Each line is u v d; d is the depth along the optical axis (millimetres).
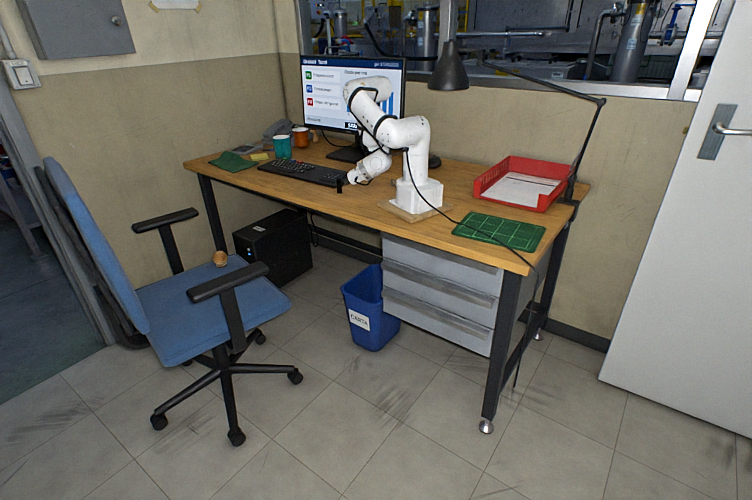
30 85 1356
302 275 2356
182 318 1305
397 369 1709
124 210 1762
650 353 1462
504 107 1582
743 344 1279
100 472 1345
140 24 1610
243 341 1250
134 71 1640
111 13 1453
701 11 1156
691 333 1353
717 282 1247
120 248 1794
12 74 1313
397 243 1313
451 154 1806
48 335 1950
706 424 1449
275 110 2259
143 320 1089
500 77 1572
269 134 2063
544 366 1705
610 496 1241
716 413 1419
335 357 1778
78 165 1577
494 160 1697
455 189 1490
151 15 1632
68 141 1529
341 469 1335
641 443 1391
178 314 1327
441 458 1361
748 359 1289
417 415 1510
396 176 1627
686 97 1255
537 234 1164
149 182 1814
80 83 1508
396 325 1856
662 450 1367
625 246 1529
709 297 1277
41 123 1449
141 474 1336
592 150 1460
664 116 1295
